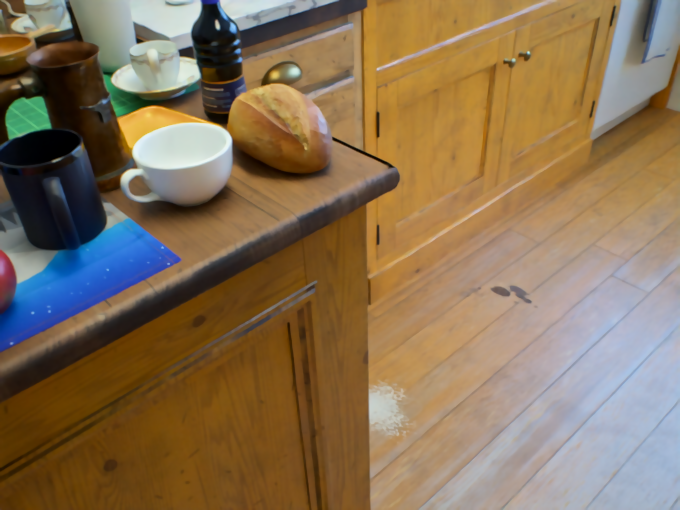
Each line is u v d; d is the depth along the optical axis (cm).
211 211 70.4
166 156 73.7
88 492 70.8
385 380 164.8
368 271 180.6
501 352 170.9
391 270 186.2
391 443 149.7
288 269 75.8
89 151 71.7
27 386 55.1
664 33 231.1
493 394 159.9
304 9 122.8
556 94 211.1
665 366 165.1
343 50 135.7
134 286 60.8
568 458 144.8
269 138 72.5
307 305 80.6
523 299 187.0
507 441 149.0
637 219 216.2
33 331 56.3
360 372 97.7
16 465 61.0
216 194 71.3
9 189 62.1
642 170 240.7
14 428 59.5
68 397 62.1
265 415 87.1
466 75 171.4
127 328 59.4
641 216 217.5
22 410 59.2
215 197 72.7
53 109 69.2
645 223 214.2
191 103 92.9
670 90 274.6
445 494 138.9
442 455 146.6
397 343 174.9
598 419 152.9
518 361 168.2
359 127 151.7
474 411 156.0
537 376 164.0
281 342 82.4
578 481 140.2
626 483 139.4
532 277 194.6
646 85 257.0
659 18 224.6
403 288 192.8
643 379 162.0
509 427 152.0
